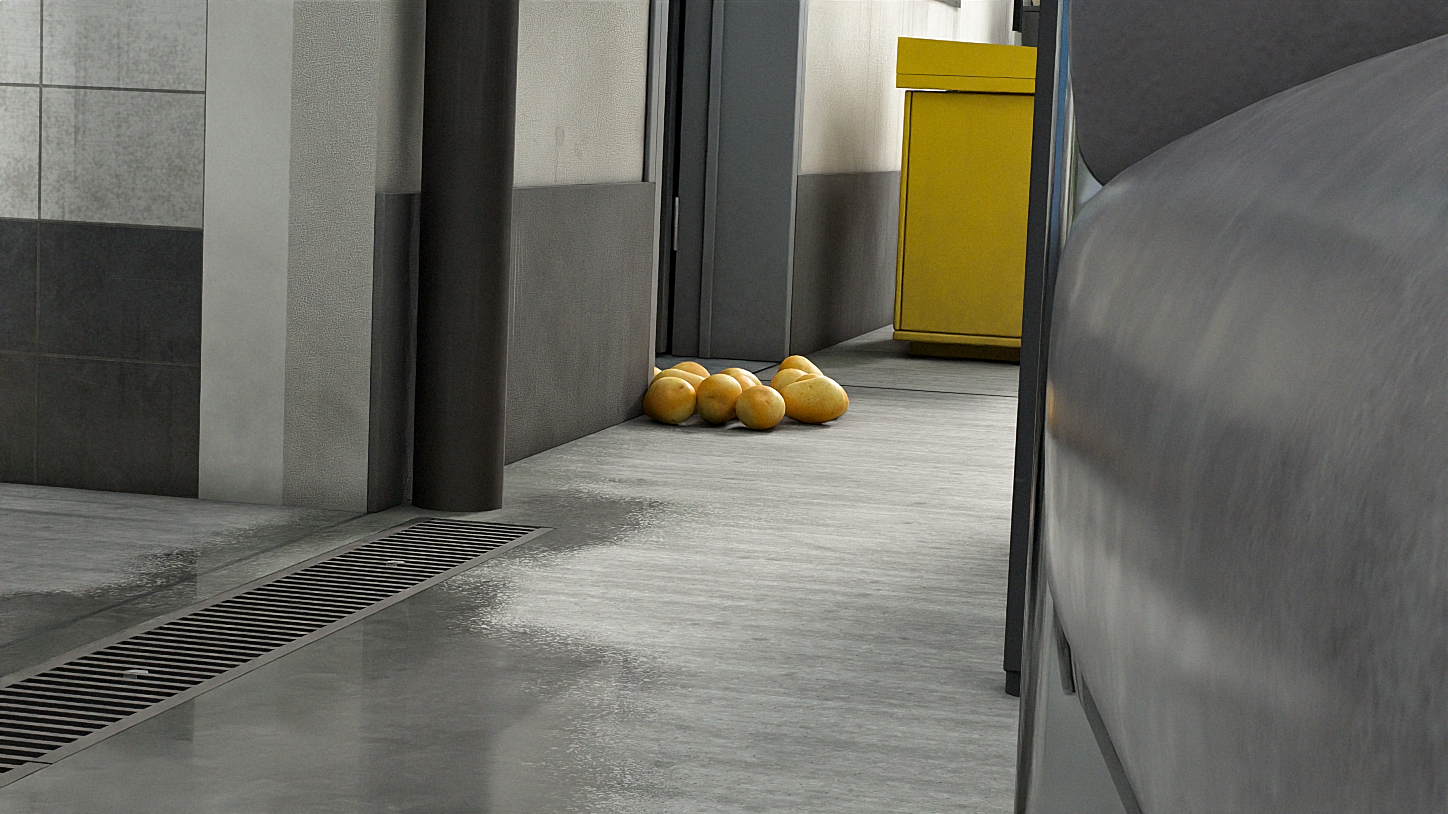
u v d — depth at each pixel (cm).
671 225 482.6
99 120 284.9
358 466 281.4
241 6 279.5
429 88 281.9
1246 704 36.2
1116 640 52.9
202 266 283.6
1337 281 38.5
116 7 283.1
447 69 279.8
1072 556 62.9
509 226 284.8
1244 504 38.7
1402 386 31.2
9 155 288.0
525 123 326.0
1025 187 489.7
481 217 281.5
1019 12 231.4
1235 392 42.4
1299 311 40.1
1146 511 48.9
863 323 554.1
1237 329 44.7
